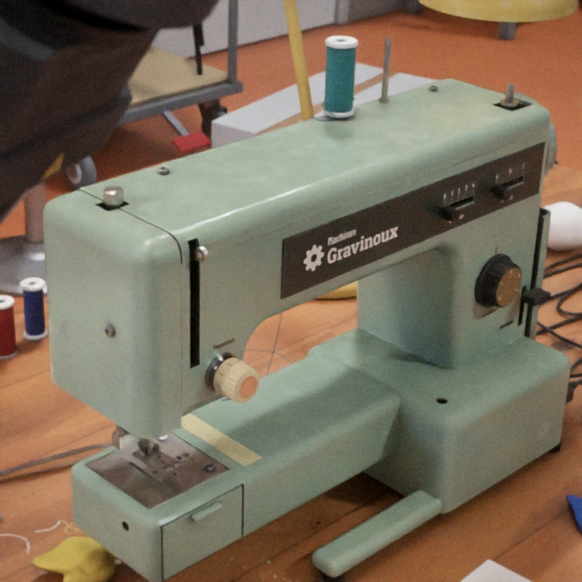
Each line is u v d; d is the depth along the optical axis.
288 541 0.994
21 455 1.084
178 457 0.927
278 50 4.744
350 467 0.993
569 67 4.670
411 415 1.004
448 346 1.039
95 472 0.908
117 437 0.896
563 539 1.007
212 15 4.618
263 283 0.849
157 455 0.910
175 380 0.822
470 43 4.900
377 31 5.005
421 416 0.998
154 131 3.960
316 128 0.959
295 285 0.870
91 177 3.454
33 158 0.398
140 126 3.995
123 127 3.982
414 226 0.940
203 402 0.848
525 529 1.017
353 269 0.908
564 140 4.001
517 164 1.005
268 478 0.926
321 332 1.288
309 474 0.959
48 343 1.252
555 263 1.435
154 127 3.991
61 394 1.171
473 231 0.997
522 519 1.028
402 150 0.925
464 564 0.976
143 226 0.797
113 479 0.901
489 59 4.726
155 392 0.814
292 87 3.417
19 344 1.248
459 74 4.557
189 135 3.520
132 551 0.887
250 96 4.278
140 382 0.810
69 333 0.850
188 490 0.893
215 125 3.166
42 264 3.046
